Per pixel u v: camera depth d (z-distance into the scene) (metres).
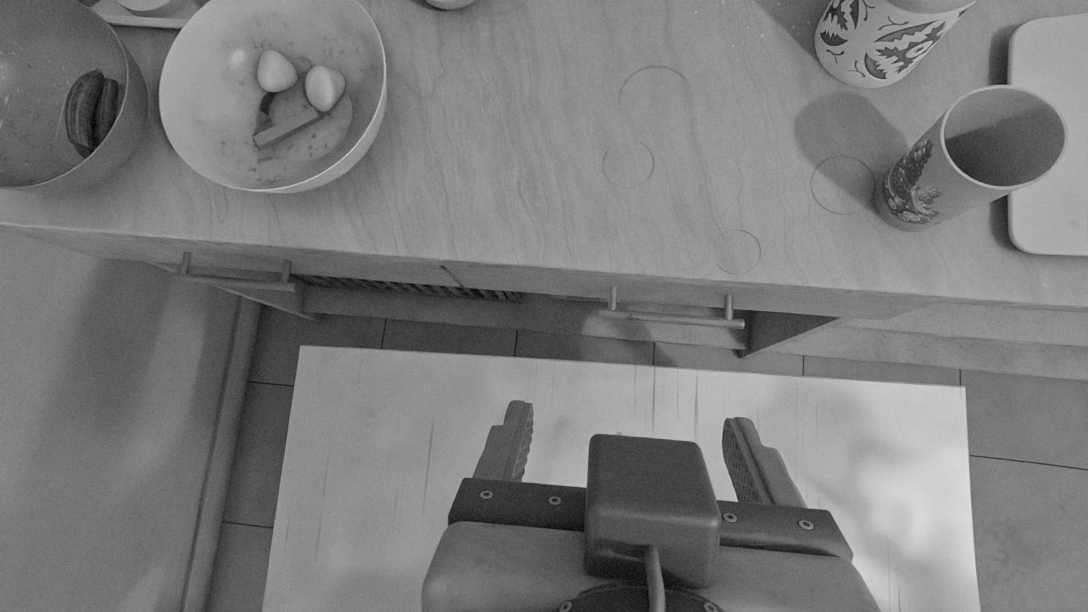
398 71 0.637
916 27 0.496
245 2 0.599
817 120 0.585
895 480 0.490
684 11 0.618
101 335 1.061
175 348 1.249
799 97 0.591
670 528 0.141
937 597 0.472
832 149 0.579
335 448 0.537
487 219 0.600
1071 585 1.257
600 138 0.603
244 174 0.605
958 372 1.343
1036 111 0.450
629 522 0.142
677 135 0.596
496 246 0.594
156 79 0.663
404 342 1.475
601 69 0.616
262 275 1.237
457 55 0.634
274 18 0.620
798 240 0.567
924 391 0.499
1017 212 0.535
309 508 0.530
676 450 0.165
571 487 0.185
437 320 1.372
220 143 0.614
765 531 0.168
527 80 0.622
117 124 0.573
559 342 1.438
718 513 0.141
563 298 1.336
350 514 0.526
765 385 0.512
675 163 0.591
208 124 0.614
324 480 0.533
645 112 0.603
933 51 0.586
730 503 0.179
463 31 0.638
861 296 0.619
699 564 0.143
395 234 0.606
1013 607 1.257
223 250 0.711
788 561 0.156
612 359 1.419
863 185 0.570
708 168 0.587
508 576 0.148
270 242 0.617
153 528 1.230
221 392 1.414
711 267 0.570
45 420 0.970
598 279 0.658
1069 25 0.559
